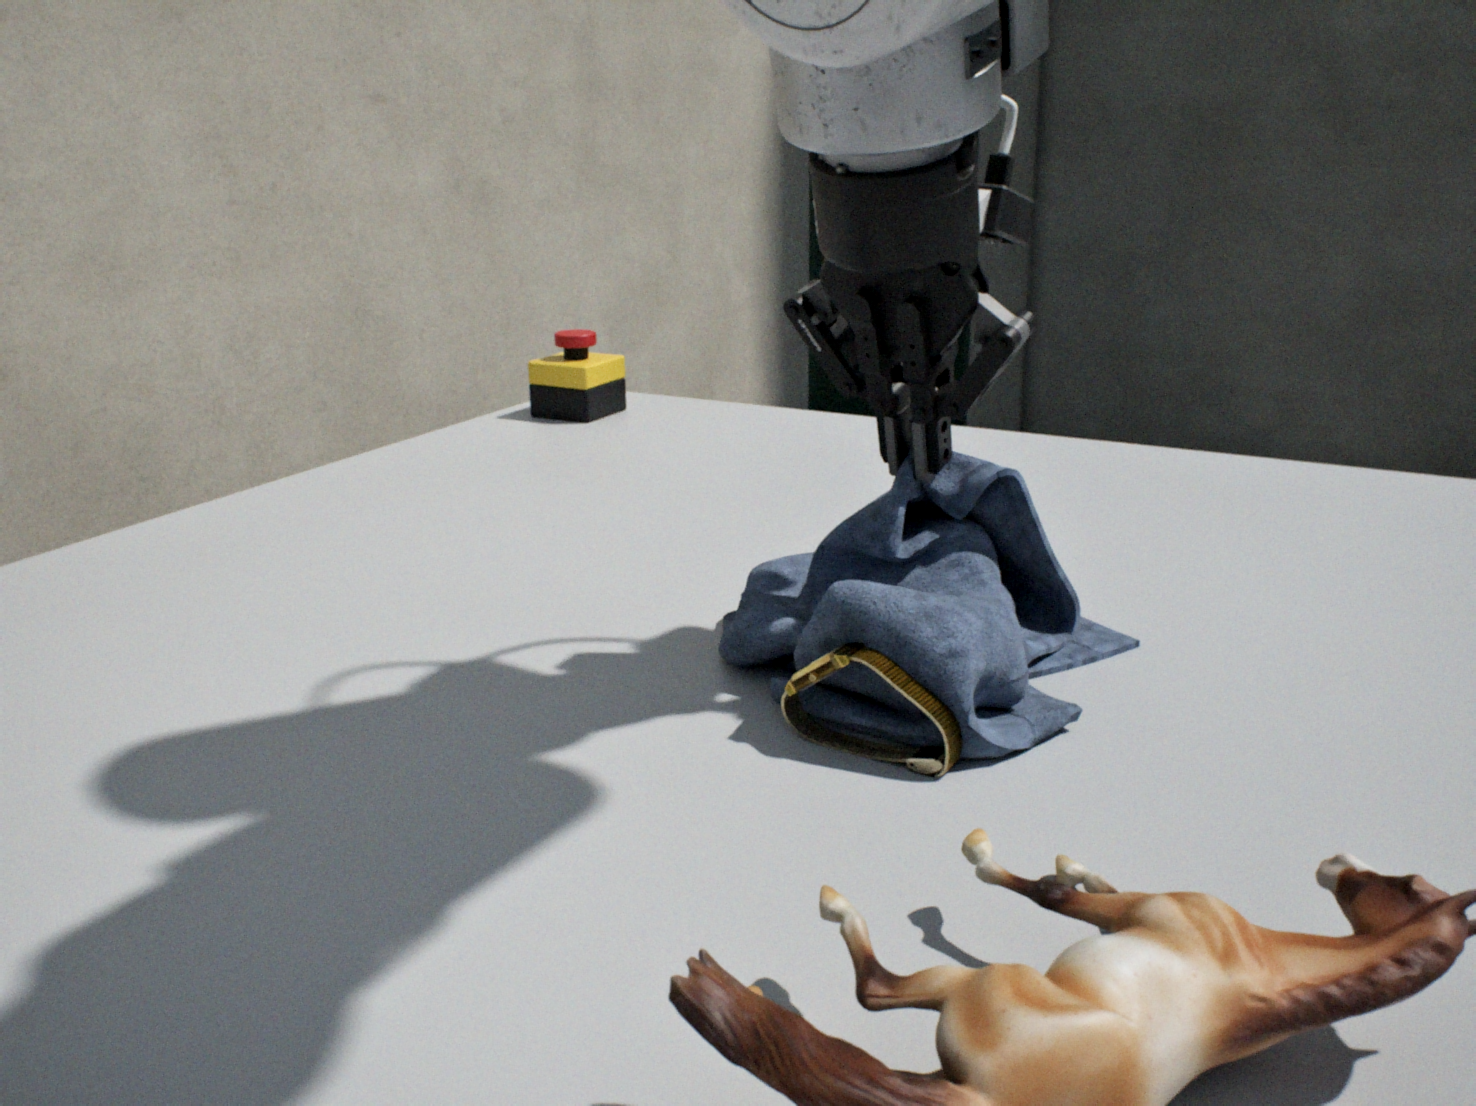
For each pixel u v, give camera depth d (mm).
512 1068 427
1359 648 743
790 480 1084
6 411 1120
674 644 759
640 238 1944
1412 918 413
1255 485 1055
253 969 477
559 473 1113
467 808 585
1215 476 1082
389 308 1506
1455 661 724
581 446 1199
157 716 677
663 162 1972
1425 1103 408
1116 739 641
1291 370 3490
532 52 1668
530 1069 426
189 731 660
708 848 551
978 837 495
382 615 807
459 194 1584
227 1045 439
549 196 1739
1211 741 638
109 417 1207
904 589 633
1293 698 682
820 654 645
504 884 528
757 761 624
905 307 630
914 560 715
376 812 583
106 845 559
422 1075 424
